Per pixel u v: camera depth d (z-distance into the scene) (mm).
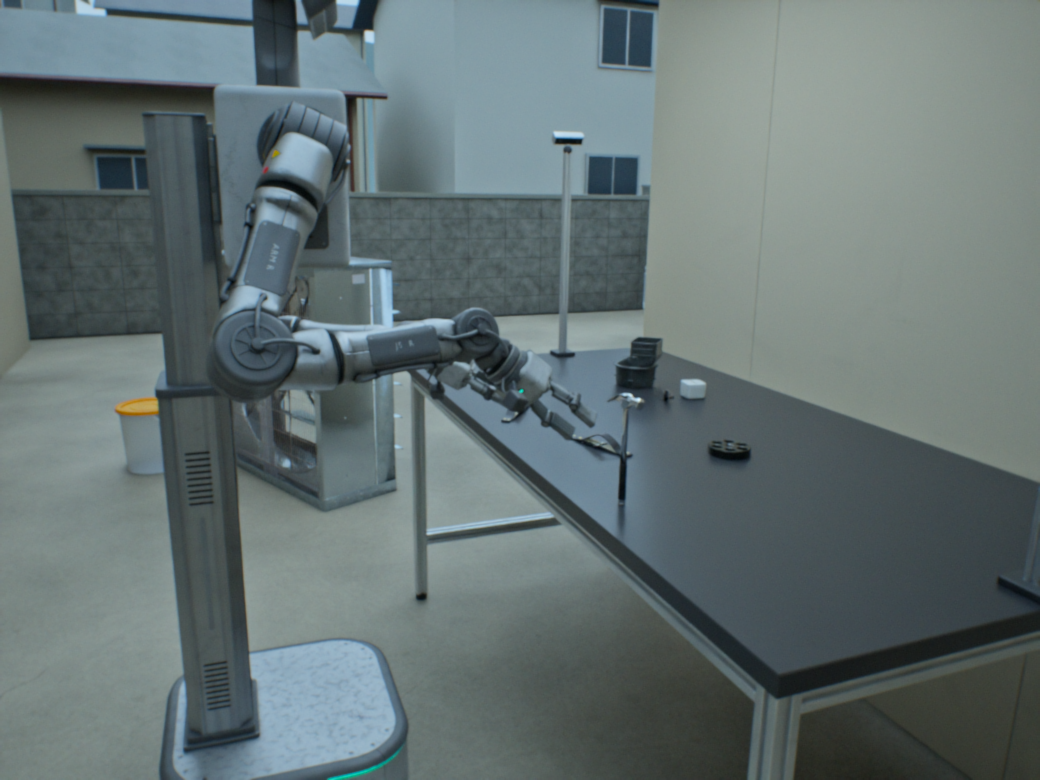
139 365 5756
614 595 2504
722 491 1322
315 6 1196
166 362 1286
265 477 3460
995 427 1604
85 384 5171
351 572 2638
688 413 1798
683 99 2513
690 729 1874
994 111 1554
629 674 2089
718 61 2337
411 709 1938
